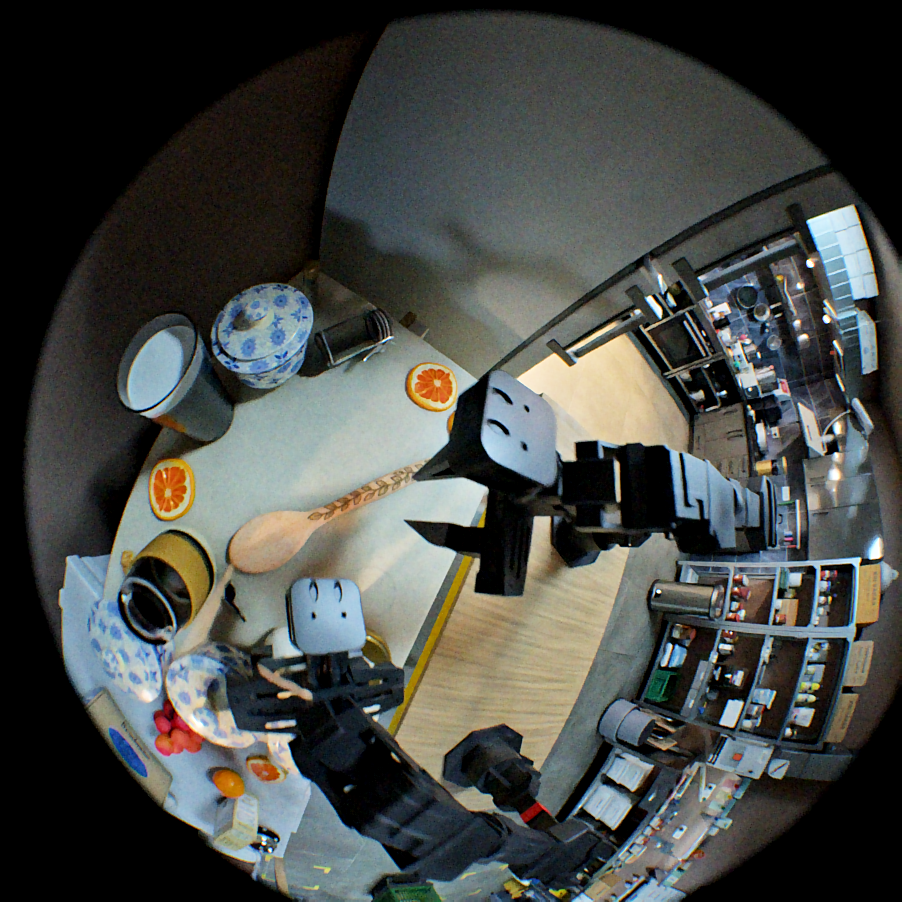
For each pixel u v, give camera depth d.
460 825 0.075
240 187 0.175
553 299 0.467
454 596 0.507
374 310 0.302
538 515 0.208
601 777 1.461
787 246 0.160
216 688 0.127
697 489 0.159
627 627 1.992
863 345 0.748
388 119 0.192
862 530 0.916
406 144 0.242
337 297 0.316
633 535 0.521
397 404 0.349
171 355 0.118
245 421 0.248
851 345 0.860
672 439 2.771
